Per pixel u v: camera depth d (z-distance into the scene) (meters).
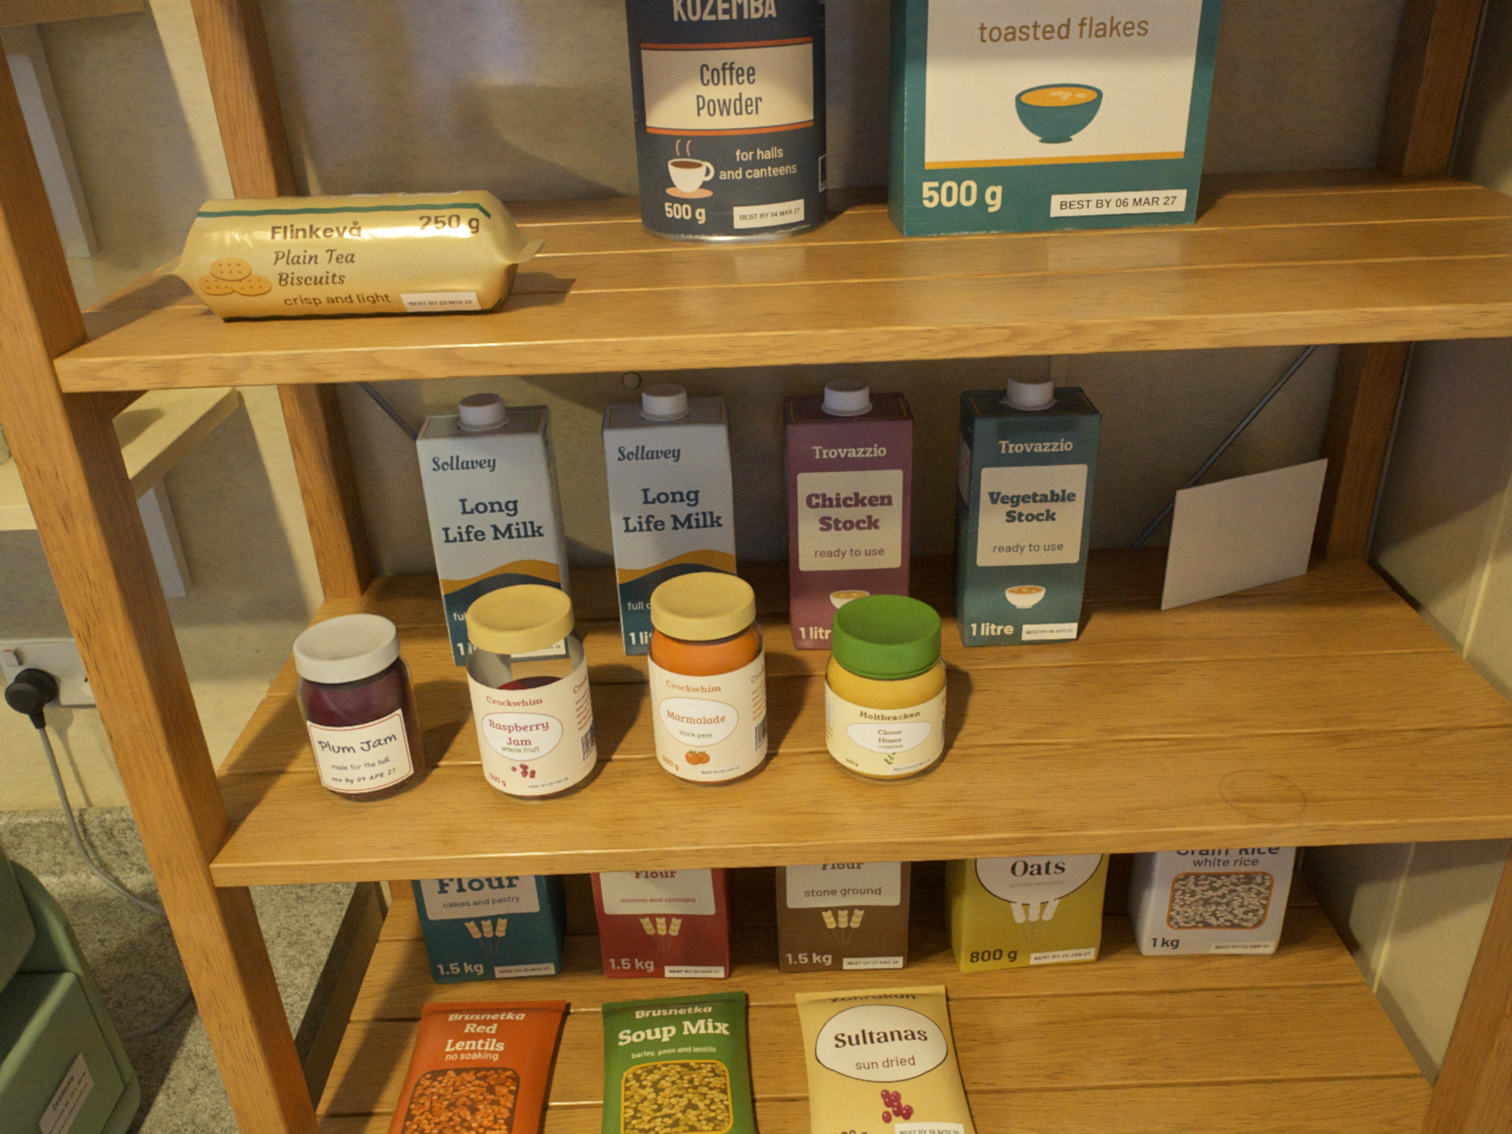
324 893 1.191
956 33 0.722
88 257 0.968
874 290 0.662
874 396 0.903
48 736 1.175
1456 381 0.939
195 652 1.135
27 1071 0.822
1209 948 1.098
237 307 0.637
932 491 1.072
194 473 1.053
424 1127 0.937
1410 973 1.041
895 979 1.093
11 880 0.829
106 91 0.912
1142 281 0.659
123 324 0.654
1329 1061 0.998
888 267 0.708
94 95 0.913
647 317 0.630
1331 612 0.971
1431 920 1.005
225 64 0.858
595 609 1.019
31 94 0.887
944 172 0.759
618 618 1.006
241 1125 0.846
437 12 0.891
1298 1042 1.016
